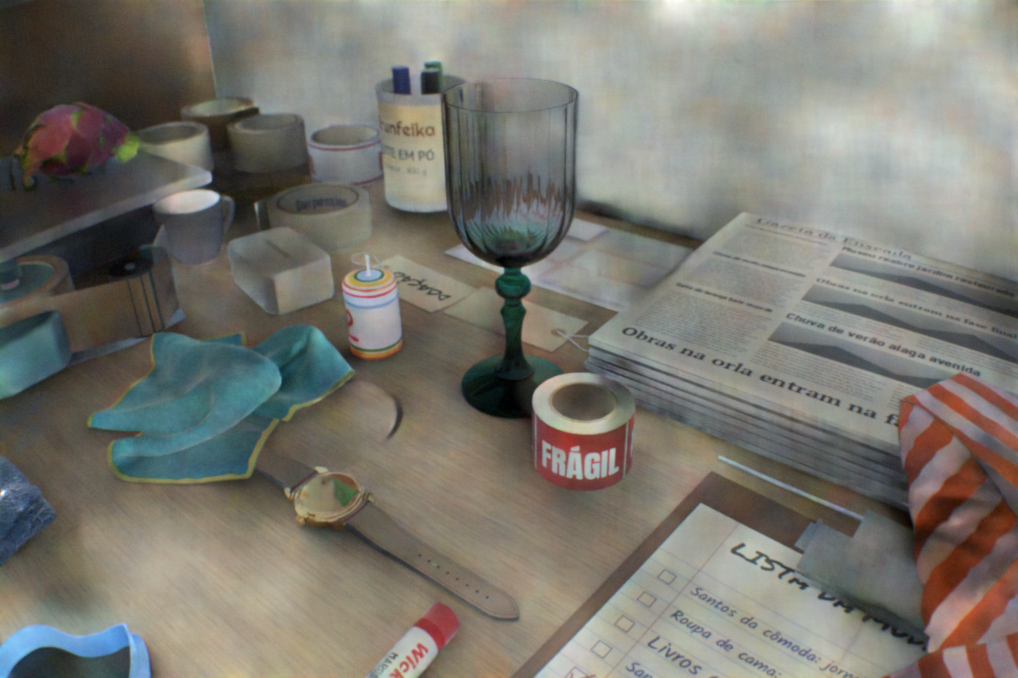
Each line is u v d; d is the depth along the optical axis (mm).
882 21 621
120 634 353
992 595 350
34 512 422
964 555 360
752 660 347
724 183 769
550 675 342
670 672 343
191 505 447
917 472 394
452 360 580
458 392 543
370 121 1052
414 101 783
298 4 1051
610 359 524
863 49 640
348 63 1035
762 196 750
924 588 350
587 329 617
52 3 945
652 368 507
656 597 381
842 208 706
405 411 525
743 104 726
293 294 641
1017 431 423
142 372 570
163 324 616
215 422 481
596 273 695
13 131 958
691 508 435
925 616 342
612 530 427
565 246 755
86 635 361
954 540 365
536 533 425
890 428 435
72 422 516
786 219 744
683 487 456
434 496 452
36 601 377
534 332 611
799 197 727
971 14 571
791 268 614
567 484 454
